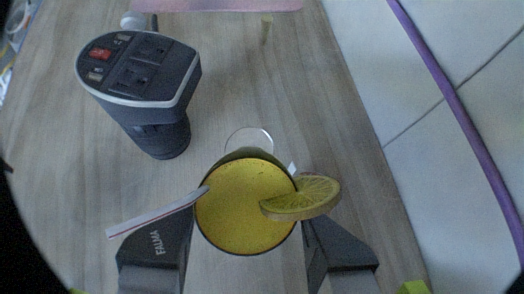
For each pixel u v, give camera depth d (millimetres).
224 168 134
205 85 368
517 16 169
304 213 116
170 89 180
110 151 295
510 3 173
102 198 266
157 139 245
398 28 306
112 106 180
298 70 411
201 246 260
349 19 420
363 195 319
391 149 343
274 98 375
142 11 421
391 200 320
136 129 220
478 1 200
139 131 224
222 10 454
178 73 188
